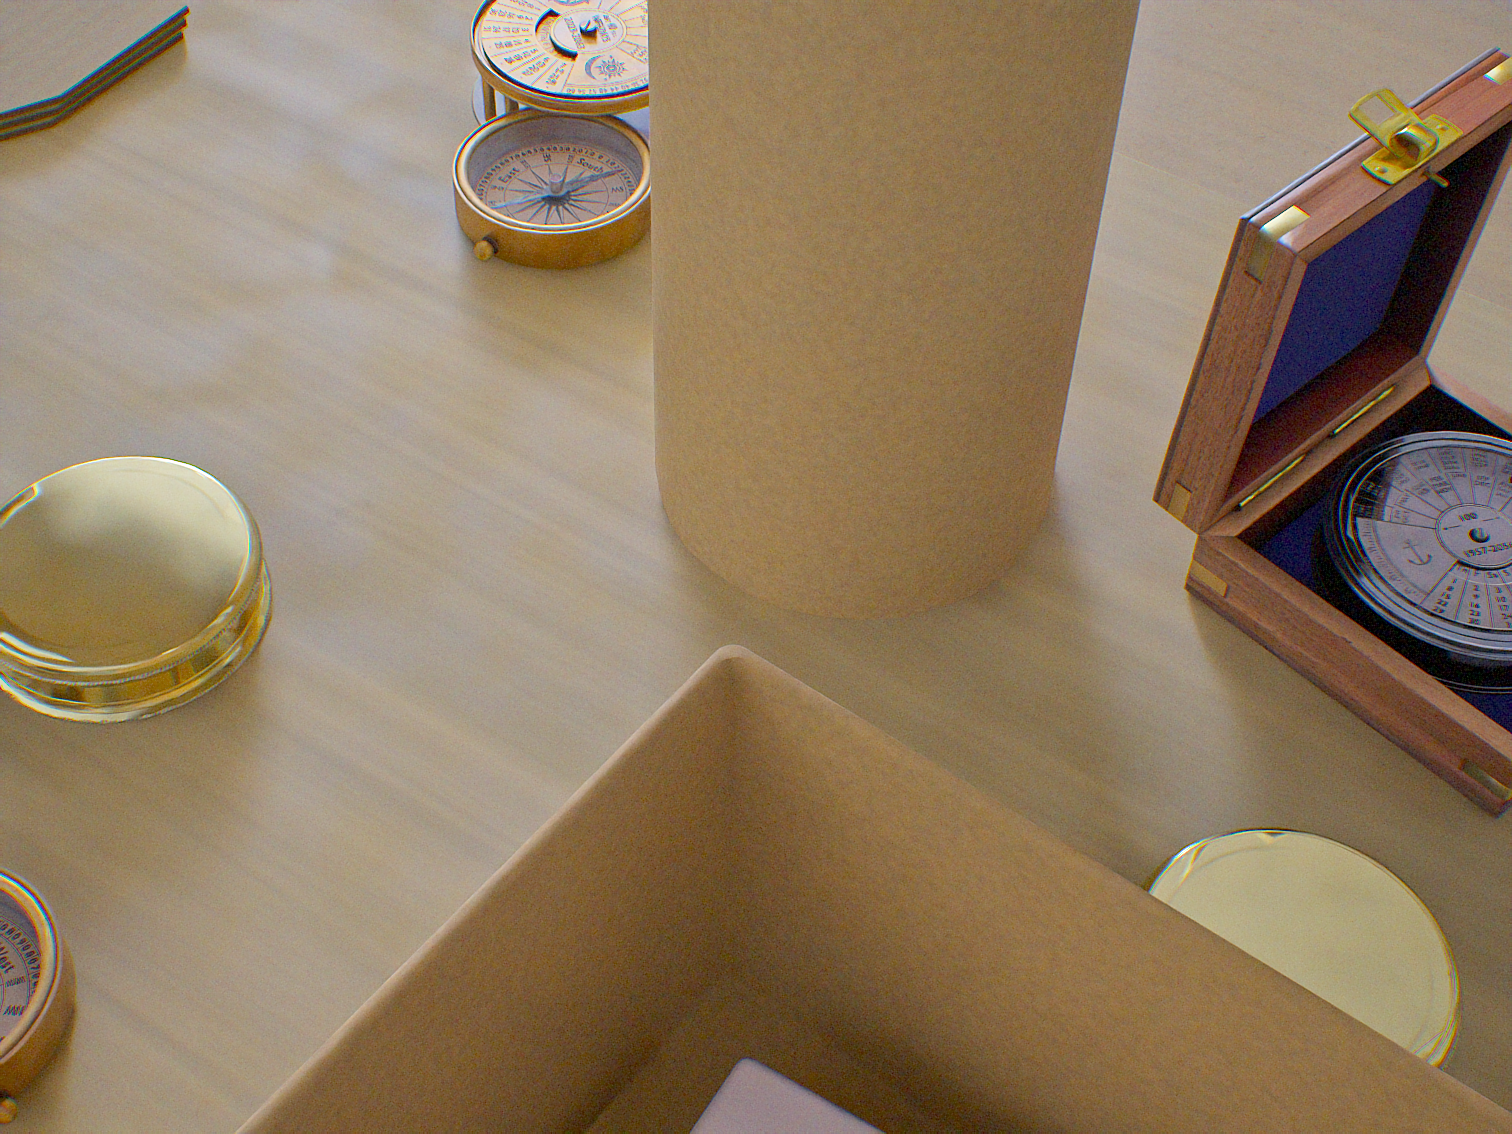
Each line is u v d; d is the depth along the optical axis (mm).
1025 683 550
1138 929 372
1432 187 553
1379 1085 355
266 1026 482
